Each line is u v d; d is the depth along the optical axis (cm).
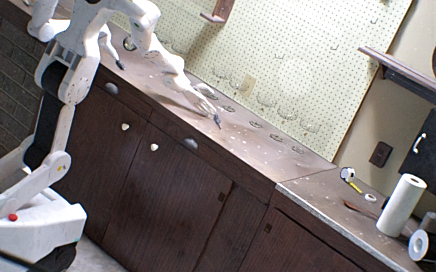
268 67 417.0
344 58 390.9
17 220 347.3
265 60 417.6
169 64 374.4
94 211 421.3
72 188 429.3
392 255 329.4
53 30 352.3
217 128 385.6
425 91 354.0
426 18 367.5
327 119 399.7
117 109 404.4
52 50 342.8
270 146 390.5
